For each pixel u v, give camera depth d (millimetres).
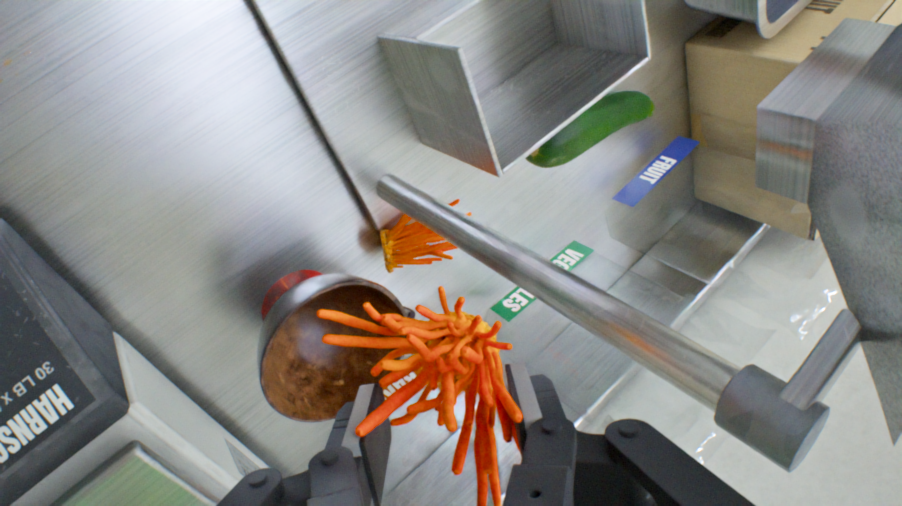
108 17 290
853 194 184
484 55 434
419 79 363
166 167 340
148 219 346
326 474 133
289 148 384
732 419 203
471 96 323
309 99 364
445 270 521
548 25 460
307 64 354
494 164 354
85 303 319
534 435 134
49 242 315
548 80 429
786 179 226
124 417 282
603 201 627
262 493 129
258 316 421
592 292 268
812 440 194
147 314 369
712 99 619
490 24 426
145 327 371
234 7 327
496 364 198
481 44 428
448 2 372
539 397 160
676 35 591
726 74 582
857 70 210
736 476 509
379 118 400
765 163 231
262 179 381
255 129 365
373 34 373
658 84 605
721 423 208
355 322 179
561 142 467
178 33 315
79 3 279
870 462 467
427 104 377
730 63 569
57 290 289
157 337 379
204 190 360
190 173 351
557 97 404
